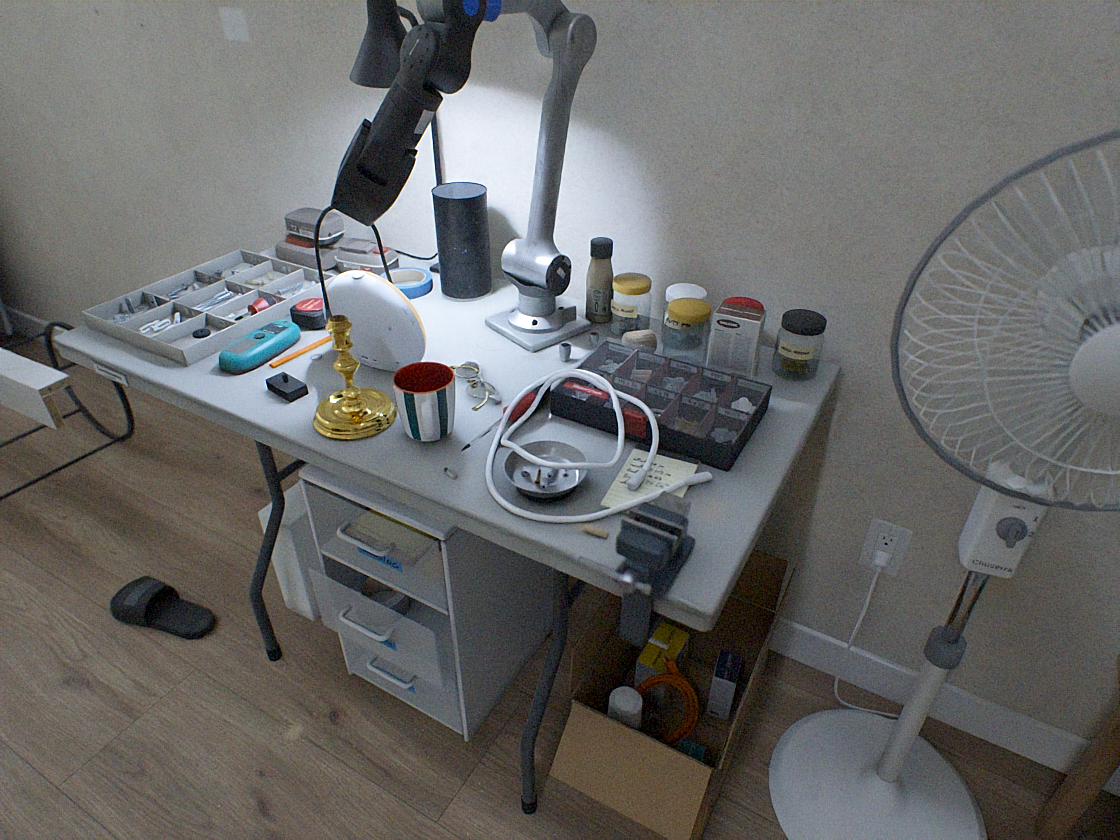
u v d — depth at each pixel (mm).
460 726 1437
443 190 1363
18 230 2480
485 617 1345
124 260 2230
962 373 1141
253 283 1451
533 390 1082
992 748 1440
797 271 1194
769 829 1310
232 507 2019
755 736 1459
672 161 1209
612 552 848
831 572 1458
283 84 1557
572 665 1207
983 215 1022
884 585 1410
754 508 913
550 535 871
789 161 1117
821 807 1309
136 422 2356
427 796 1357
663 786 1172
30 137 2158
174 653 1618
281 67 1537
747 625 1462
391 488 970
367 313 1105
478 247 1350
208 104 1704
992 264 1046
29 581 1791
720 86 1114
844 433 1294
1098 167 931
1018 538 916
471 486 946
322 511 1334
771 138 1113
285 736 1455
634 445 1021
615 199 1296
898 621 1435
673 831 1152
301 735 1457
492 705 1496
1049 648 1298
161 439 2280
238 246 1911
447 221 1314
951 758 1423
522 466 959
